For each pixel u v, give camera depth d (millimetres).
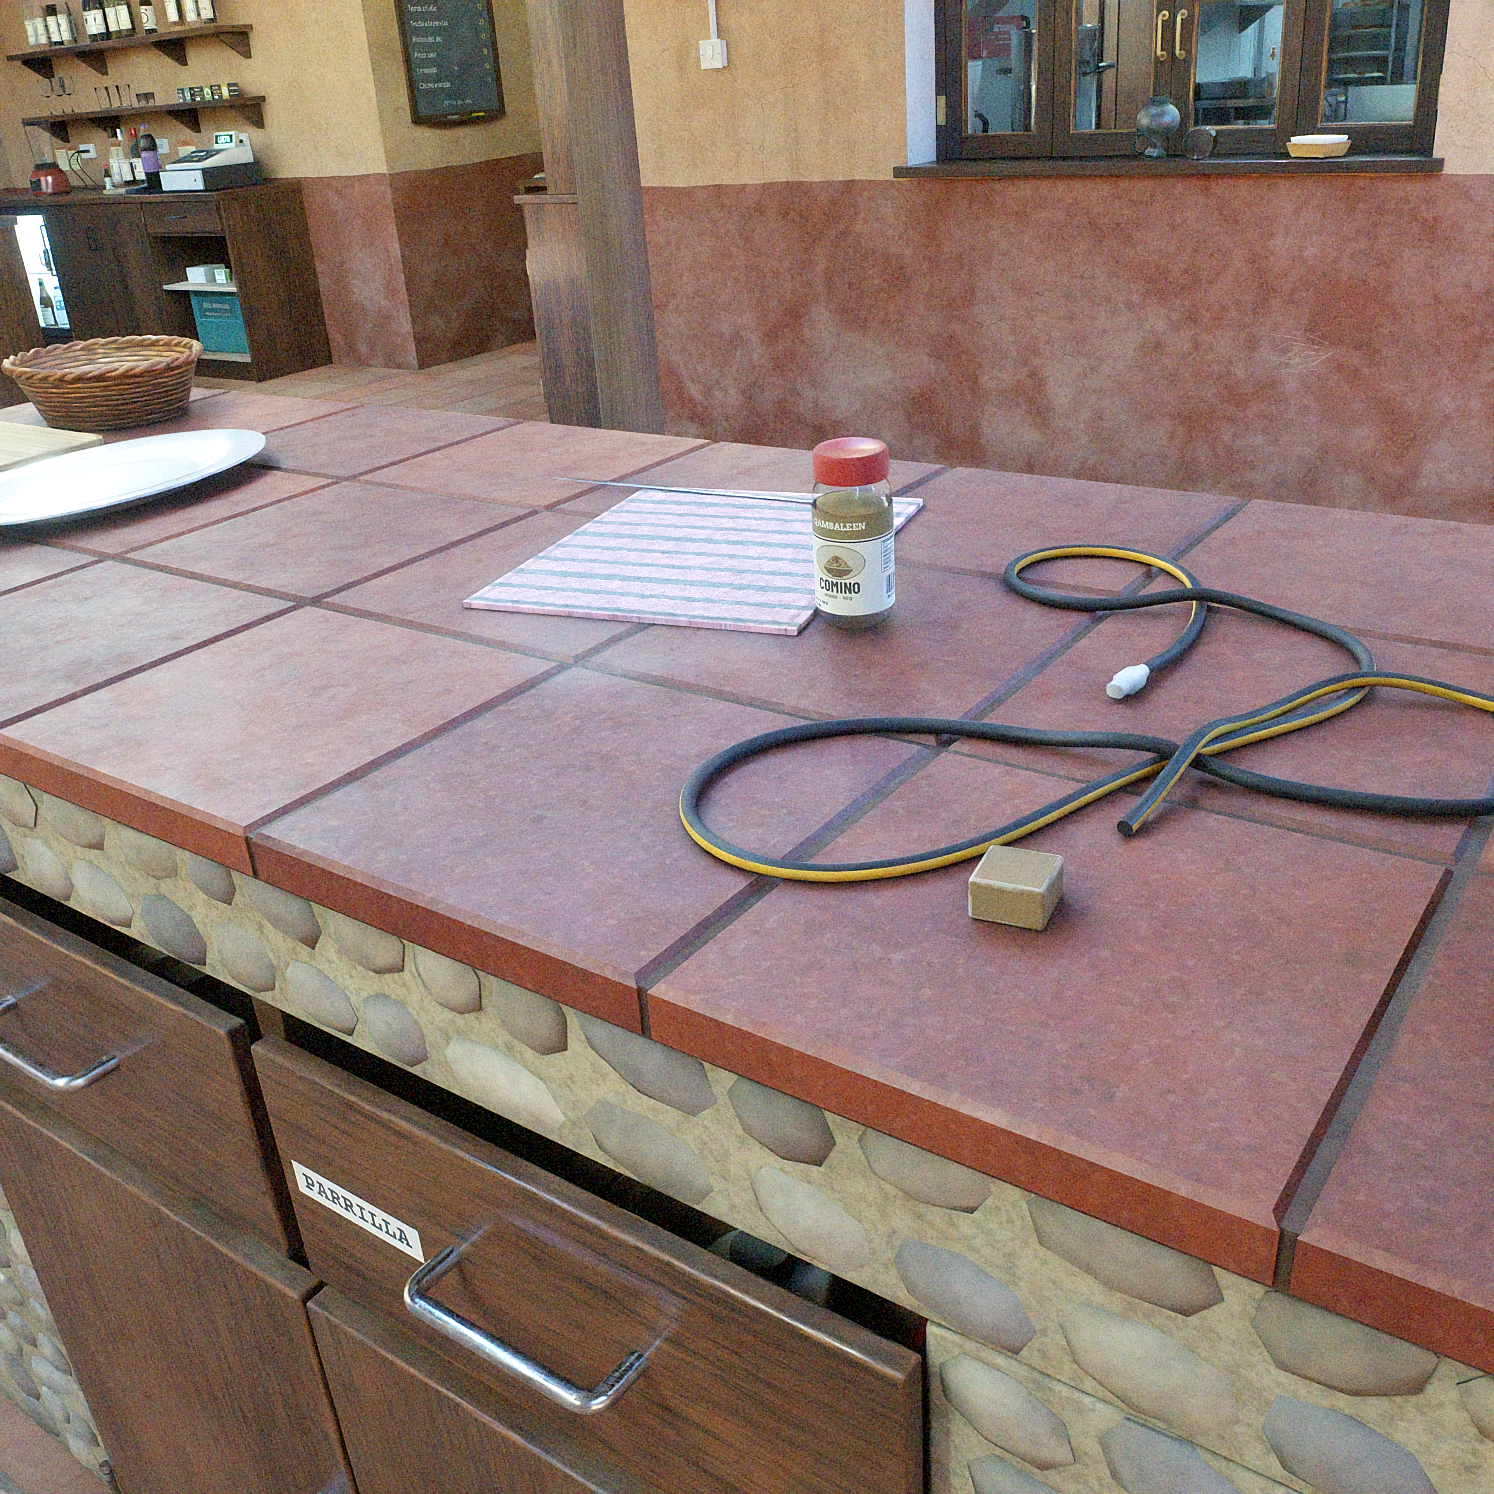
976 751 687
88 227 7356
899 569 930
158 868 762
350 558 1035
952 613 851
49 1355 1278
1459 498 3670
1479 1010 480
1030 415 4286
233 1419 995
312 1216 791
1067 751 677
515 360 7132
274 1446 967
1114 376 4086
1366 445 3755
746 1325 582
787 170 4440
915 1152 500
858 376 4581
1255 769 648
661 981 530
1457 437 3616
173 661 869
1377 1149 425
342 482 1251
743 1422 613
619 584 927
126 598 988
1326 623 778
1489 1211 399
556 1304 668
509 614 903
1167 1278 453
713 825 635
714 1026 515
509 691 792
